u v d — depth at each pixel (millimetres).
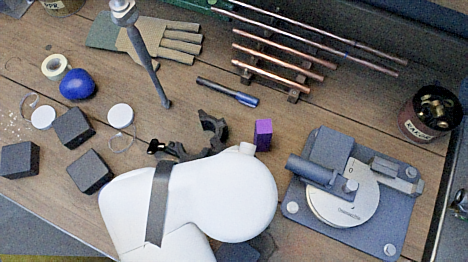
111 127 637
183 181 261
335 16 660
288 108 640
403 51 660
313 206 529
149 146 583
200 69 678
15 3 746
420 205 565
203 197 256
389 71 616
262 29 711
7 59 704
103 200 268
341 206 525
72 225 569
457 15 560
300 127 625
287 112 637
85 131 603
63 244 1416
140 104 653
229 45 698
